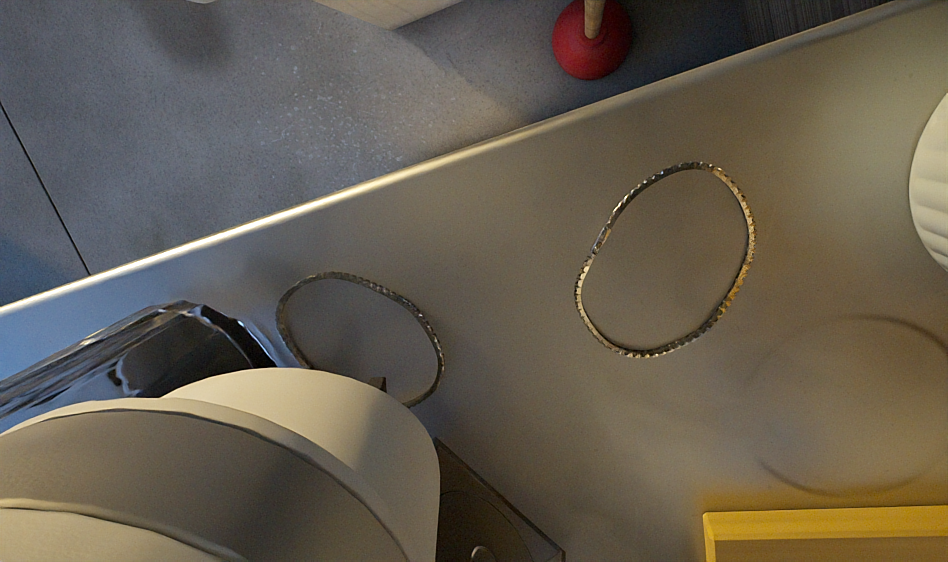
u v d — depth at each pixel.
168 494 0.056
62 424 0.066
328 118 1.081
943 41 0.160
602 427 0.217
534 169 0.191
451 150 1.058
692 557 0.228
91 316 0.244
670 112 0.179
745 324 0.195
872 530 0.196
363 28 1.018
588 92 0.985
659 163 0.184
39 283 1.326
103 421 0.066
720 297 0.194
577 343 0.208
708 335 0.199
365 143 1.083
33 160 1.225
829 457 0.205
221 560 0.051
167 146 1.159
